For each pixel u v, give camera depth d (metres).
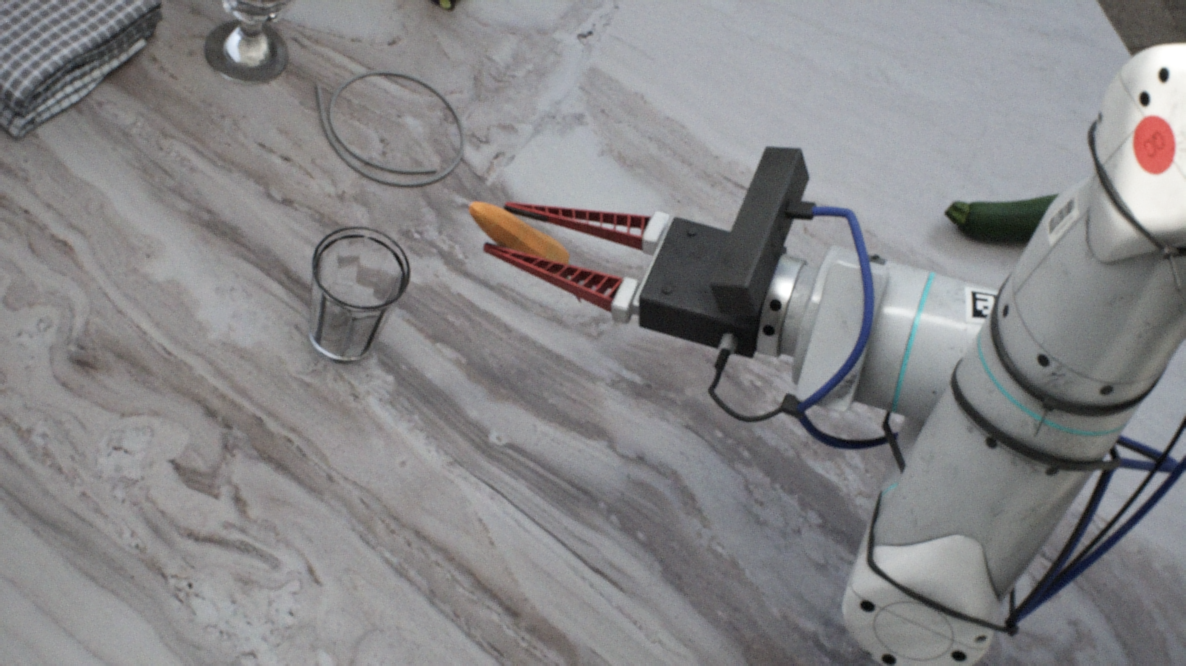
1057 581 1.096
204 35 1.560
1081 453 1.017
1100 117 0.907
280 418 1.378
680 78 1.677
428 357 1.442
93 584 1.267
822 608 1.410
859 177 1.668
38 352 1.354
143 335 1.386
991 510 1.054
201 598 1.283
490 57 1.630
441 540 1.358
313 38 1.590
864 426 1.516
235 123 1.517
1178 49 0.854
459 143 1.567
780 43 1.736
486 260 1.507
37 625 1.239
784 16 1.758
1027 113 1.776
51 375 1.347
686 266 1.216
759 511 1.444
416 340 1.448
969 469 1.048
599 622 1.355
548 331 1.485
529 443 1.423
